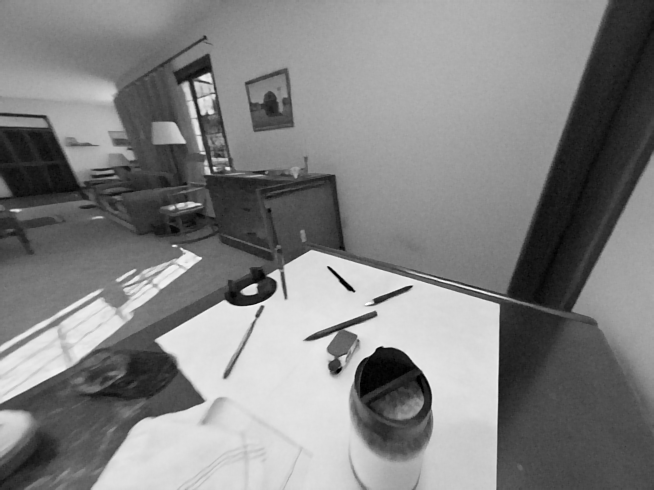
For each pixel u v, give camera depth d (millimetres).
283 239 1634
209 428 264
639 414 276
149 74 3275
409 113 1534
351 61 1639
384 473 189
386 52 1490
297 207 1724
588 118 1015
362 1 1470
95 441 270
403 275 590
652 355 335
